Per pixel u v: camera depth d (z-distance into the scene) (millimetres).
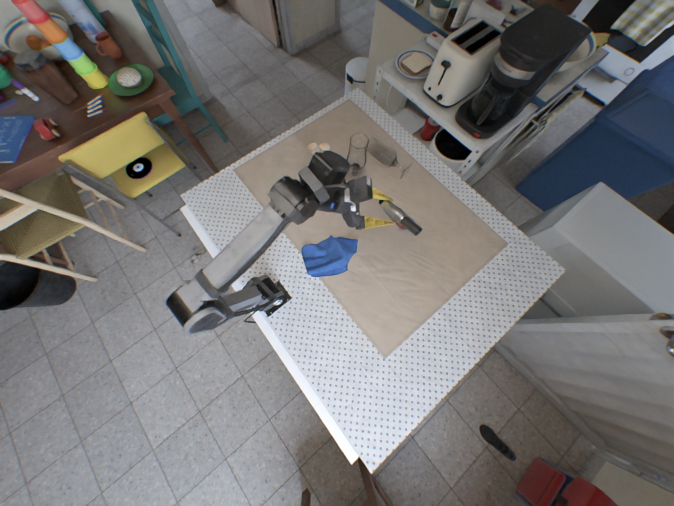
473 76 928
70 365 1526
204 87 2119
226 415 1441
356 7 2660
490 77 948
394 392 750
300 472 1355
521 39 720
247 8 2418
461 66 876
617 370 937
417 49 1120
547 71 809
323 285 856
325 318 820
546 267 878
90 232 1811
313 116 1101
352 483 1340
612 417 1147
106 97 1240
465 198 968
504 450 1337
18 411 1447
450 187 984
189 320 414
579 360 1063
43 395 1474
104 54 1285
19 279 1546
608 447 1308
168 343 1567
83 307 1638
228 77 2322
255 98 2238
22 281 1561
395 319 819
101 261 1740
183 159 1406
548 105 1154
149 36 1668
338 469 1360
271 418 1436
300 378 765
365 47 2459
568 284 1118
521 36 724
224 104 2214
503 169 1996
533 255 893
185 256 1753
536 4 2148
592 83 2132
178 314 421
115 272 1715
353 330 808
